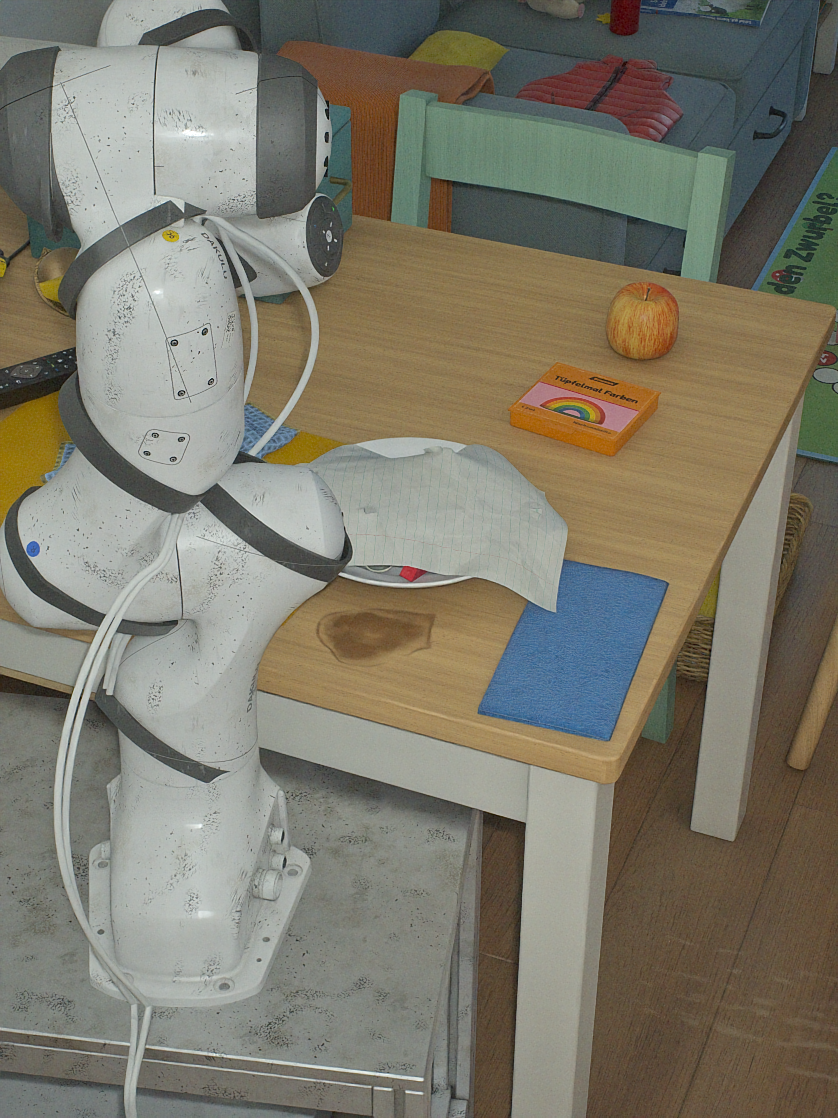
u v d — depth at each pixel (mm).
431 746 1657
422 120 2306
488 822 2549
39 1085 1893
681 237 3416
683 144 3279
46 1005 1524
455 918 1620
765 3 3743
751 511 2225
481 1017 2286
